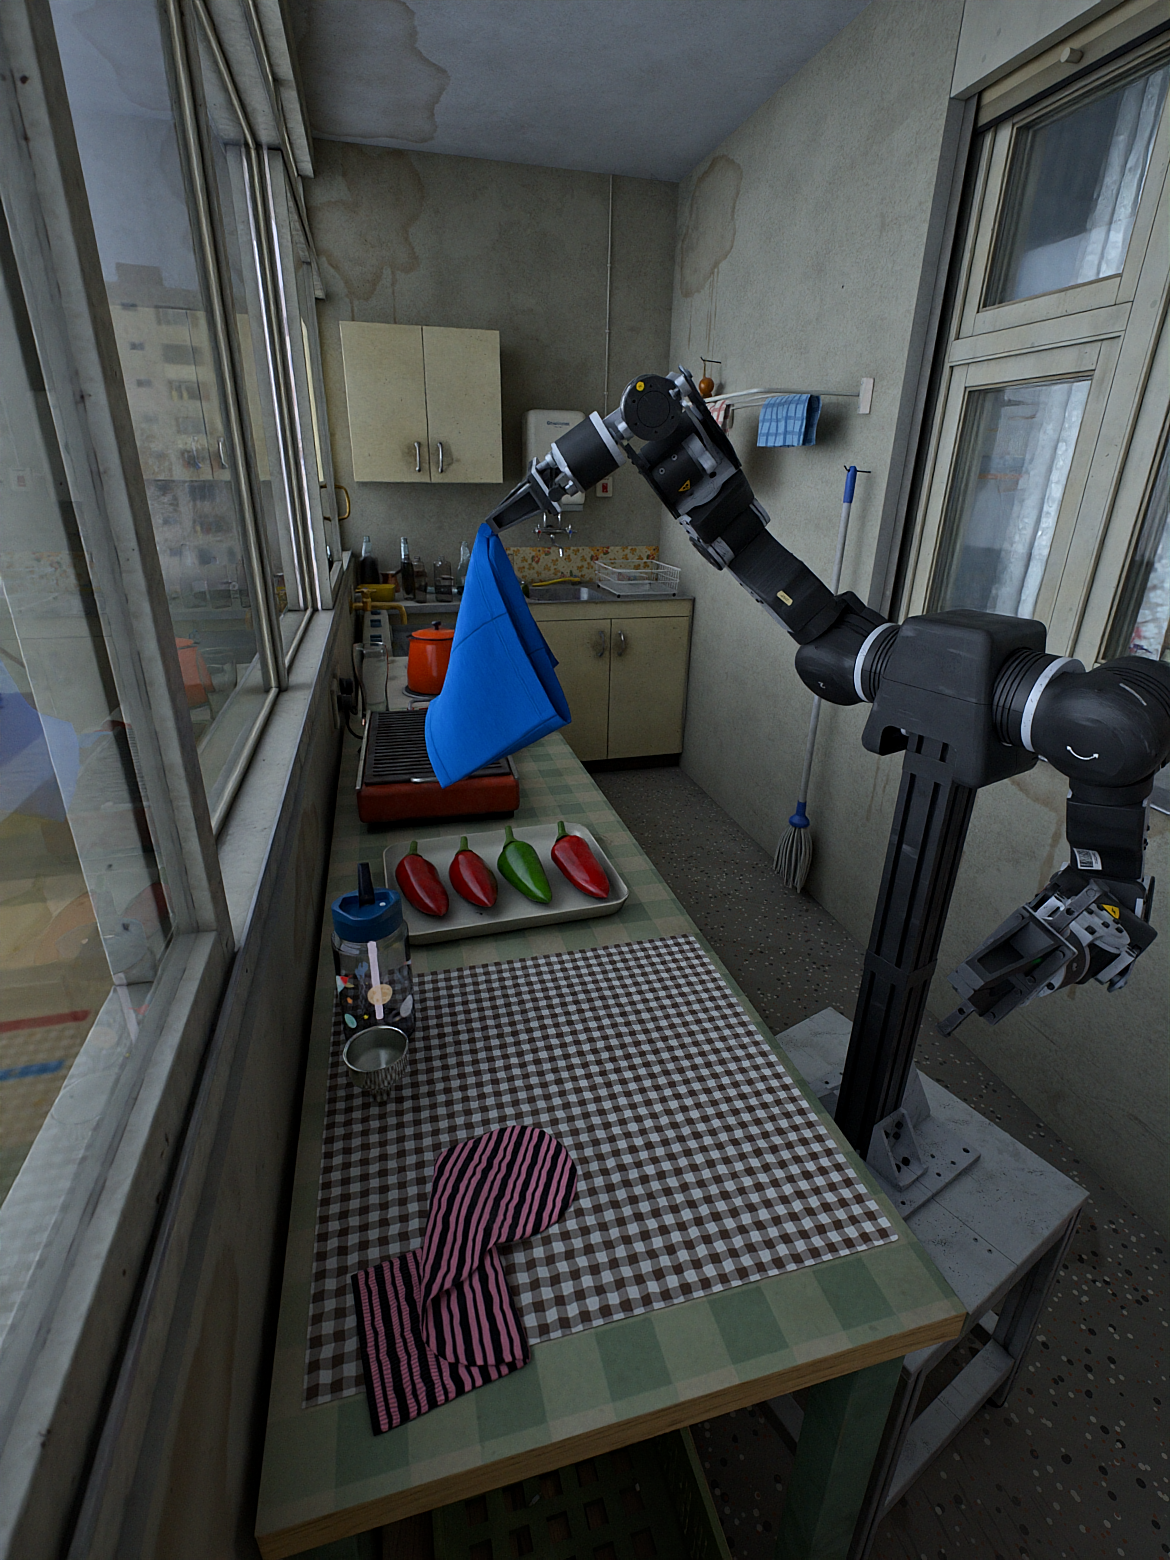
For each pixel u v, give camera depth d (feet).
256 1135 1.690
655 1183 1.889
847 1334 1.567
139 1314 1.042
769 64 7.318
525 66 7.429
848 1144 2.012
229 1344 1.343
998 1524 3.405
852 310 6.915
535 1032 2.387
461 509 11.176
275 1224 1.808
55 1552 0.813
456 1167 1.880
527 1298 1.622
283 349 5.576
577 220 10.172
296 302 5.502
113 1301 1.008
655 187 10.268
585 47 7.079
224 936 1.766
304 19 6.712
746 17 6.573
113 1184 1.106
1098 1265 4.536
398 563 11.229
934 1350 2.685
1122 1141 4.930
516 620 2.590
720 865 9.106
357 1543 1.419
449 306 10.156
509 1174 1.898
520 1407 1.435
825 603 2.874
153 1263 1.109
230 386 3.442
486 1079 2.204
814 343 7.540
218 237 3.251
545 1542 2.914
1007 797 5.625
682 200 10.257
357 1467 1.345
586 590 11.735
